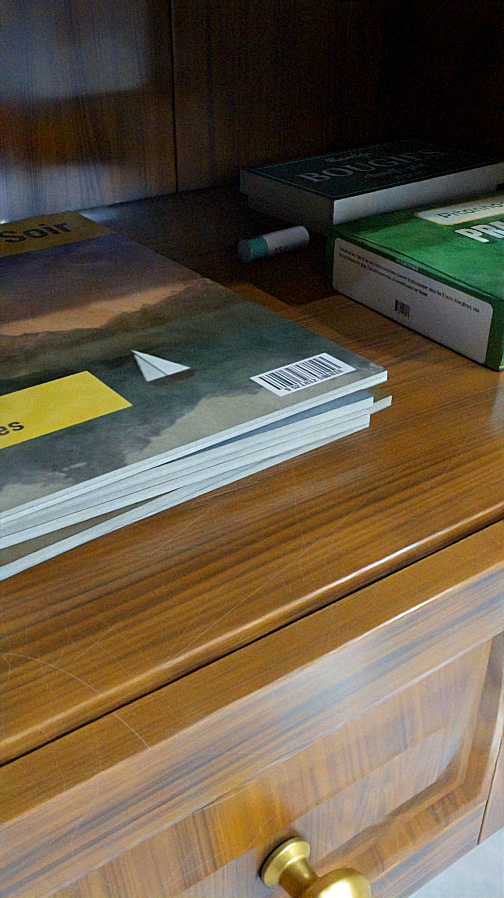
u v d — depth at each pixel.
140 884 0.270
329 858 0.336
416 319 0.458
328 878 0.283
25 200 0.619
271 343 0.390
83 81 0.607
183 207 0.651
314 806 0.306
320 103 0.729
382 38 0.737
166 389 0.352
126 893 0.268
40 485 0.293
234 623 0.274
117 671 0.256
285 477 0.344
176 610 0.279
